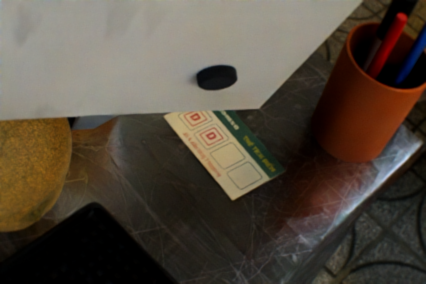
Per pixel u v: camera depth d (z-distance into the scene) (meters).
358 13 2.180
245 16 0.095
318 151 0.604
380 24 0.551
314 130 0.611
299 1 0.093
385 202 1.768
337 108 0.571
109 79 0.108
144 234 0.525
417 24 2.214
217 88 0.113
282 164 0.589
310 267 0.713
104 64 0.103
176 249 0.523
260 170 0.579
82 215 0.516
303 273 0.704
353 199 0.582
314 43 0.107
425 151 1.898
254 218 0.552
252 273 0.524
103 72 0.105
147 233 0.526
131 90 0.113
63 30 0.091
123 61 0.103
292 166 0.589
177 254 0.521
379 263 1.658
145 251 0.508
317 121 0.604
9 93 0.107
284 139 0.604
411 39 0.570
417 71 0.574
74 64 0.101
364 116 0.558
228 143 0.588
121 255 0.507
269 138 0.602
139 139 0.574
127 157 0.562
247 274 0.522
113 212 0.530
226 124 0.600
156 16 0.091
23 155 0.156
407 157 0.622
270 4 0.093
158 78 0.111
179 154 0.574
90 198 0.533
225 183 0.565
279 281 0.526
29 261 0.489
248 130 0.601
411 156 0.624
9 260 0.481
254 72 0.114
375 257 1.665
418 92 0.539
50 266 0.490
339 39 2.088
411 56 0.536
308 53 0.110
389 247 1.690
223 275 0.518
